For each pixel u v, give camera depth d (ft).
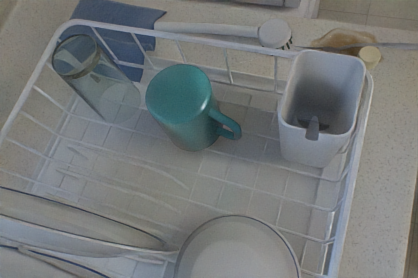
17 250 1.309
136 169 1.588
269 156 1.486
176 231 1.440
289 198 1.331
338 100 1.304
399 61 1.547
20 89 1.842
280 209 1.392
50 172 1.673
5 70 1.727
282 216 1.383
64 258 1.384
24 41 1.794
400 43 1.542
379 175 1.383
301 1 2.231
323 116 1.412
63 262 1.351
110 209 1.540
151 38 1.842
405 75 1.517
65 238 0.702
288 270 1.128
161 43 1.854
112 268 1.440
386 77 1.531
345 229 0.966
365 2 5.189
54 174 1.664
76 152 1.458
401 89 1.497
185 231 1.360
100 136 1.693
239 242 1.106
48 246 0.791
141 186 1.468
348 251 1.303
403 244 1.280
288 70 1.641
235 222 1.217
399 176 1.366
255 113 1.574
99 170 1.624
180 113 1.204
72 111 1.685
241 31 1.661
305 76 1.235
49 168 1.682
